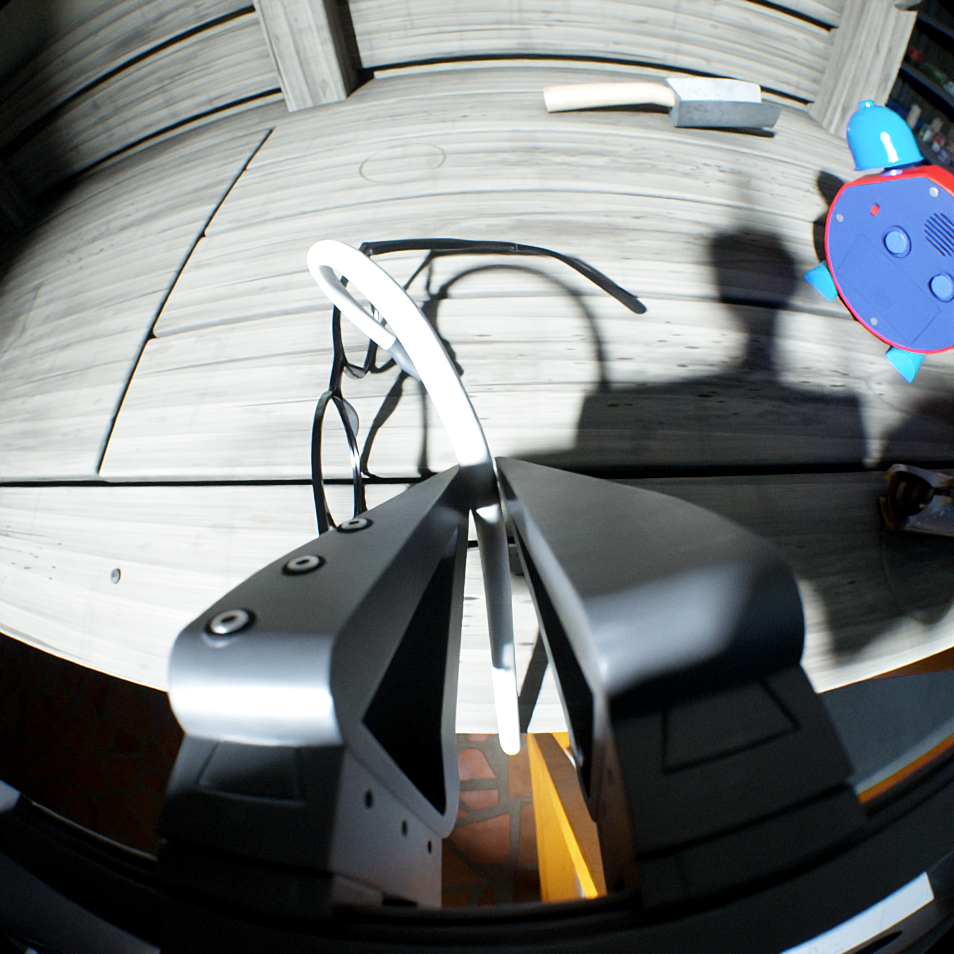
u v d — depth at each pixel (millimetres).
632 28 319
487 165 285
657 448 186
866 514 164
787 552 162
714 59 332
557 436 191
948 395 186
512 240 245
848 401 189
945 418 180
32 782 792
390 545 59
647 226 247
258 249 264
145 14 239
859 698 813
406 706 68
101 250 307
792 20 259
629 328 213
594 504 59
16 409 236
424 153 299
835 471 187
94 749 869
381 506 79
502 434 193
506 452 190
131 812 797
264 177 311
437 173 284
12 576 179
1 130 279
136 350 240
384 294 90
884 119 119
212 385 218
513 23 330
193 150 378
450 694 73
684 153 290
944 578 145
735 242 239
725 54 322
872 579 152
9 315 300
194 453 201
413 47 358
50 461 211
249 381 216
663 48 335
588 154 287
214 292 251
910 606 143
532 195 264
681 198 264
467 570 171
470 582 169
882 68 227
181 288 258
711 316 214
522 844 781
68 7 183
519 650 157
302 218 274
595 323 215
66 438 217
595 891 122
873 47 209
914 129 1308
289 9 266
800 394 192
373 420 200
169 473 199
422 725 65
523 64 393
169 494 193
